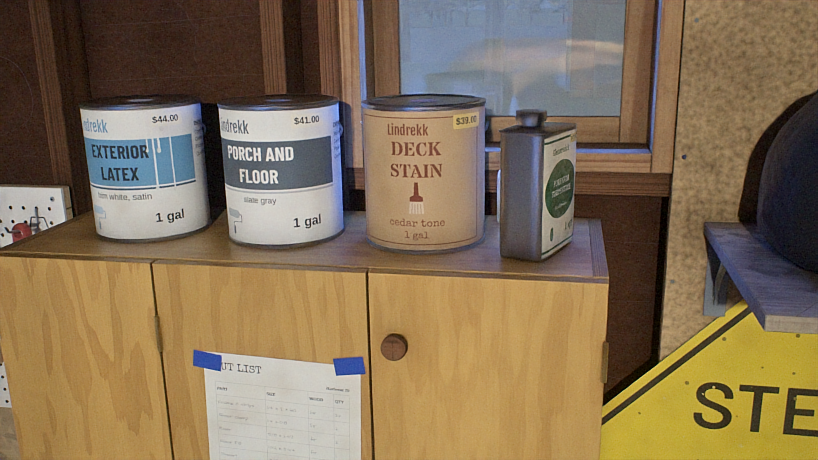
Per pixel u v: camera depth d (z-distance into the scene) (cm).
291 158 102.2
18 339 108.0
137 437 108.4
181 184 110.0
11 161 146.9
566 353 92.5
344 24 117.4
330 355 98.9
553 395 94.3
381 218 102.4
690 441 123.8
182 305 101.3
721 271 112.0
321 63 120.9
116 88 138.6
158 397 105.9
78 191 136.9
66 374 107.9
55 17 129.3
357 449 101.8
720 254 101.9
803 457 120.8
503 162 95.6
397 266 96.5
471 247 103.4
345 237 109.8
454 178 99.3
